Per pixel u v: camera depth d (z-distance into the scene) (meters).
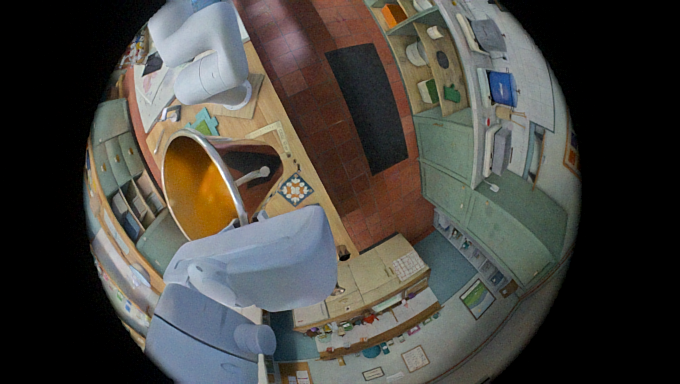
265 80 0.432
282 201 0.664
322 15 0.810
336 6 0.764
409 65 1.111
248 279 0.070
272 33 0.817
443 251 2.071
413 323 1.387
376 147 1.568
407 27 0.721
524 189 0.601
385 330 1.481
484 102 0.585
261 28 0.755
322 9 0.767
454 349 0.718
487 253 1.232
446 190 1.412
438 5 0.266
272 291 0.076
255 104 0.454
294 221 0.118
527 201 0.523
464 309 1.130
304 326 1.463
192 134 0.119
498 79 0.395
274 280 0.072
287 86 1.111
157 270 0.609
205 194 0.263
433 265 1.983
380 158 1.640
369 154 1.585
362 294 1.648
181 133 0.119
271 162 0.272
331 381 0.941
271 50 0.907
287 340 1.716
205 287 0.076
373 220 2.039
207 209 0.259
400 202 2.027
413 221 2.317
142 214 0.692
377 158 1.631
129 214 0.498
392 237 2.238
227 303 0.089
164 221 0.970
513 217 0.571
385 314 1.698
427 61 1.038
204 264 0.071
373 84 1.257
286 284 0.075
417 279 1.480
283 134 0.538
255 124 0.497
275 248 0.097
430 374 0.567
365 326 1.647
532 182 0.545
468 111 0.970
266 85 0.442
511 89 0.327
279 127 0.523
